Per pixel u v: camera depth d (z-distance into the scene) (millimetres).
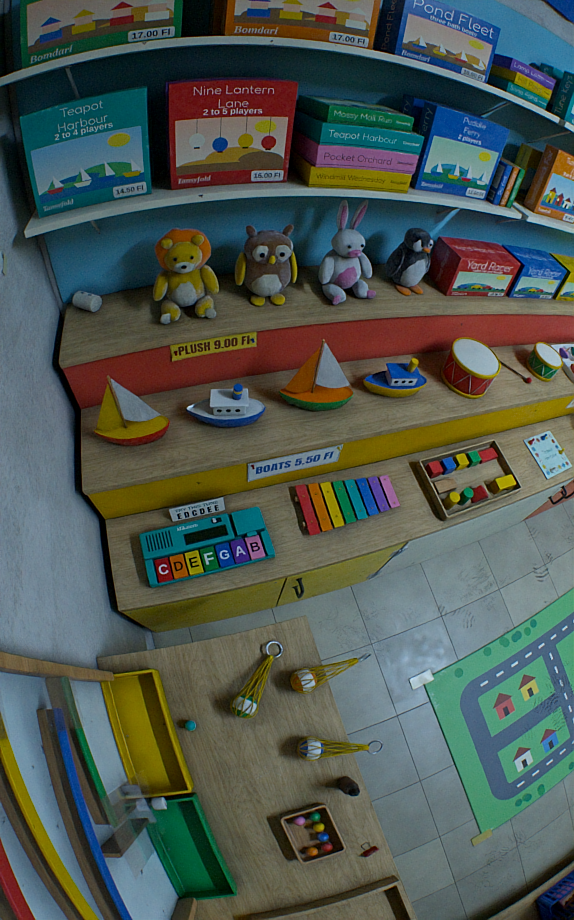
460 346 1155
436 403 1156
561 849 819
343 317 1031
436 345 1256
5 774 224
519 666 1407
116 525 1069
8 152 517
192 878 452
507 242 1207
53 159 515
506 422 1332
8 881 106
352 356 1194
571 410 1468
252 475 1098
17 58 360
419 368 1230
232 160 652
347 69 617
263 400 1097
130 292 1013
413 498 1206
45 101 488
